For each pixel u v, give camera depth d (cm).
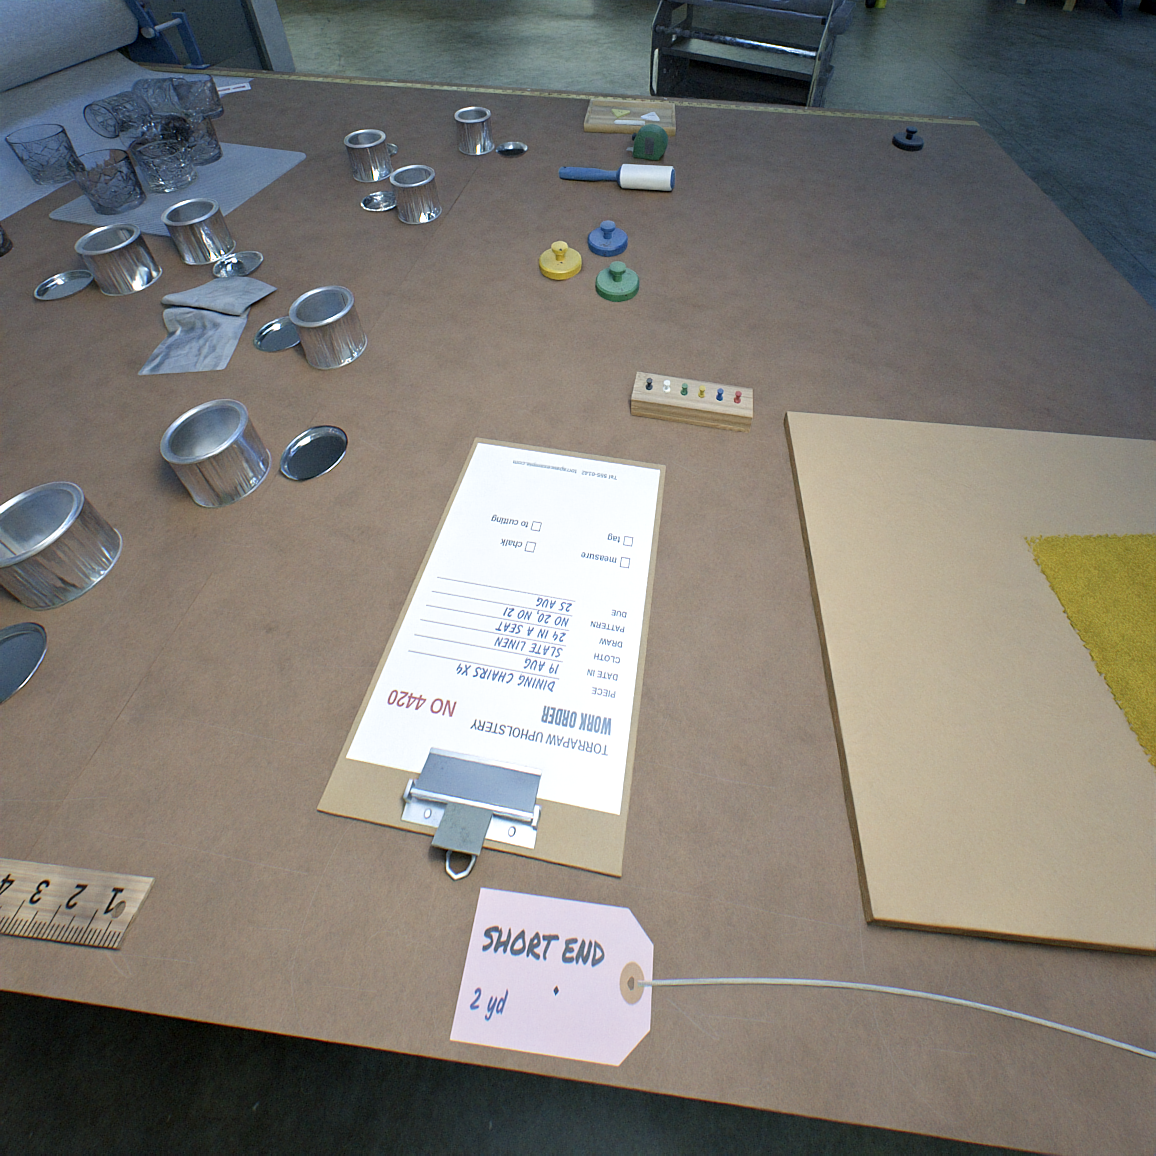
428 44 466.3
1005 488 63.7
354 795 43.2
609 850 41.4
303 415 70.7
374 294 89.0
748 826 42.8
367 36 477.8
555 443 68.7
